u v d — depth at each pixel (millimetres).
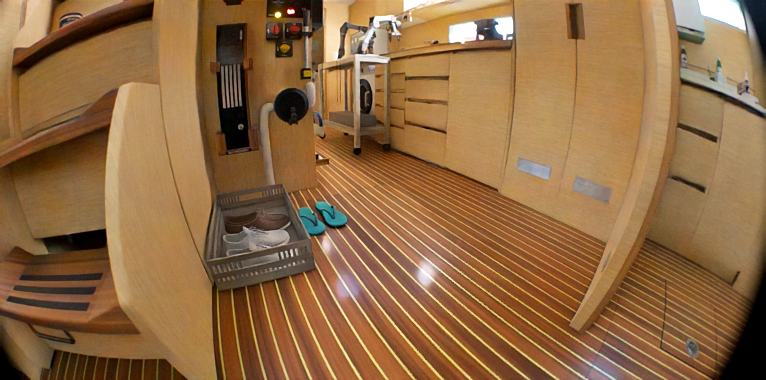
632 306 359
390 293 655
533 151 1064
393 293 655
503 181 1265
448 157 1647
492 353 416
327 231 979
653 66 238
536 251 770
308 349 461
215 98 1003
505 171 1244
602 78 652
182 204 521
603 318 383
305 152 1327
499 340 448
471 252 819
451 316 554
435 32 2425
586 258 659
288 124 1234
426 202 1230
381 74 2236
